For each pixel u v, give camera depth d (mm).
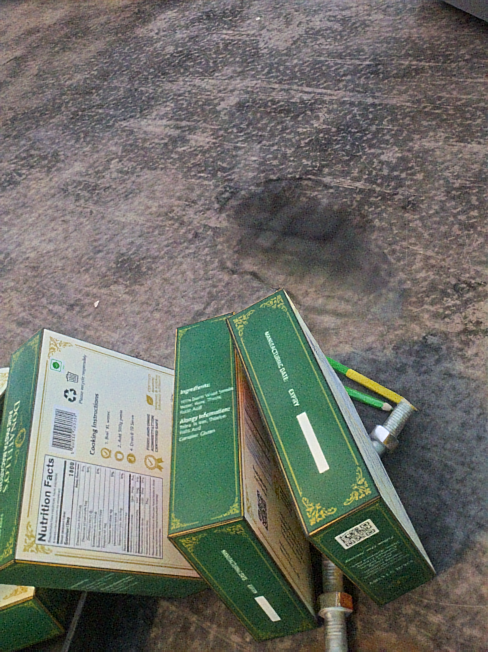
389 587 374
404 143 716
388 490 364
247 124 836
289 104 844
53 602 401
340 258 613
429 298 550
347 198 674
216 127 853
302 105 833
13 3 1522
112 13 1283
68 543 354
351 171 706
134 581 383
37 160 924
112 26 1230
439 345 513
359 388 505
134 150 868
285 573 354
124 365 442
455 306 536
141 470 409
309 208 680
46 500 357
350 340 541
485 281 546
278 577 349
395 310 550
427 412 474
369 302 565
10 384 412
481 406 466
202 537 318
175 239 704
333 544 312
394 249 603
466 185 639
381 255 601
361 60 875
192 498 327
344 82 846
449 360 501
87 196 817
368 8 984
